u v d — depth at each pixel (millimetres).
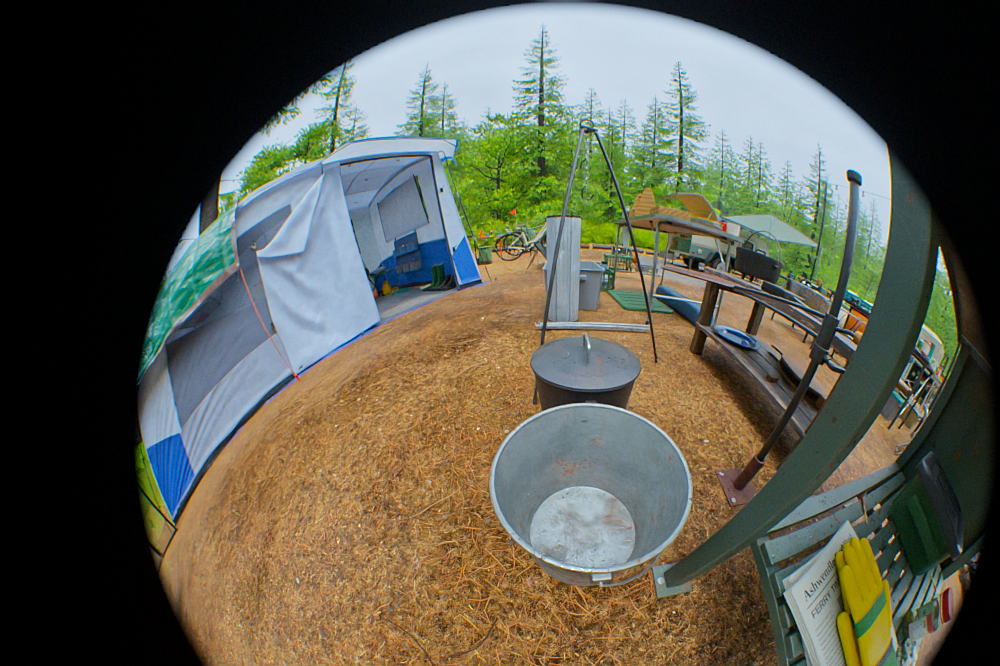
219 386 482
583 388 468
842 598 117
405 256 2579
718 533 270
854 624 75
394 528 484
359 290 1367
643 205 1167
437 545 469
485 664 300
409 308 1970
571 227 965
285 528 399
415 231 2232
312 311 1105
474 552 467
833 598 123
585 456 498
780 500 171
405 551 447
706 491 576
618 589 418
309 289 993
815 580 148
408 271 2760
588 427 451
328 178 546
